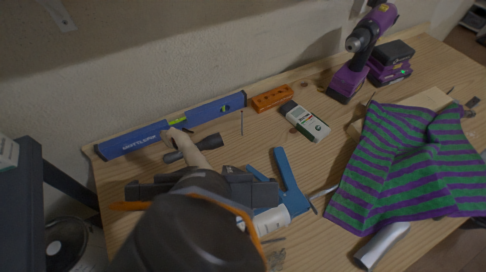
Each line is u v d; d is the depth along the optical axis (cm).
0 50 36.1
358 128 59.9
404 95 72.1
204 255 8.1
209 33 51.8
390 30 87.4
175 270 7.1
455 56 84.5
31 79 41.2
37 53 38.8
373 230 47.9
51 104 46.2
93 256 60.5
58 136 52.2
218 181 19.5
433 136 58.2
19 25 35.0
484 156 59.2
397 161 50.9
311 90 72.4
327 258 45.3
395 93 72.6
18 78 40.1
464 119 66.9
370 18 50.7
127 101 54.4
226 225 11.3
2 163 39.3
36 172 42.9
